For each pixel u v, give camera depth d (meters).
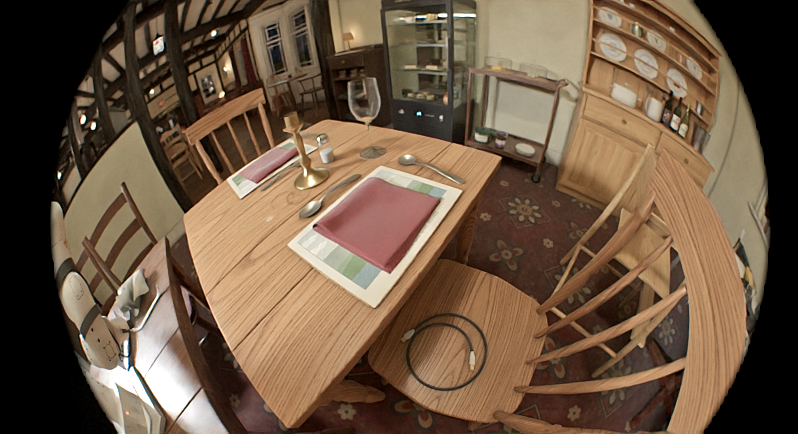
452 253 1.253
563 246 1.215
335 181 0.512
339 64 2.065
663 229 0.314
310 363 0.235
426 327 0.530
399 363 0.474
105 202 0.549
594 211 1.411
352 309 0.291
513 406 0.366
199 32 1.893
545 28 1.109
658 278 0.404
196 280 1.145
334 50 2.216
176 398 0.138
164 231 1.299
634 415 0.388
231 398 0.640
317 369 0.230
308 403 0.196
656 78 0.684
